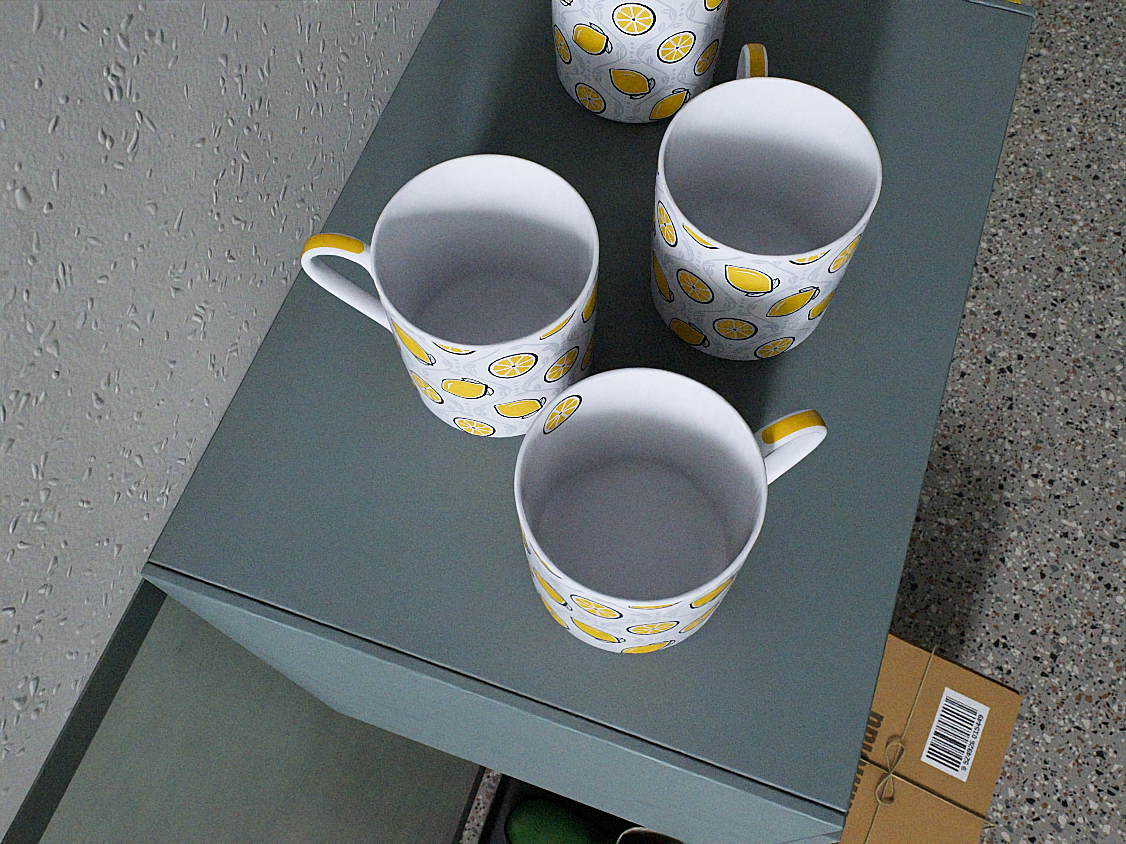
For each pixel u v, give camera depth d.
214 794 0.566
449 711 0.477
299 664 0.522
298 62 0.413
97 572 0.386
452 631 0.404
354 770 0.849
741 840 0.548
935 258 0.468
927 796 1.320
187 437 0.419
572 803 1.580
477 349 0.358
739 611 0.406
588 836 1.490
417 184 0.388
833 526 0.419
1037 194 2.010
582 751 0.436
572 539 0.413
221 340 0.421
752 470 0.350
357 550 0.417
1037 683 1.647
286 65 0.405
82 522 0.366
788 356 0.450
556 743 0.443
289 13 0.395
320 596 0.410
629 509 0.418
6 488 0.322
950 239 0.472
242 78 0.378
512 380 0.382
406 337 0.373
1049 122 2.077
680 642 0.401
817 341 0.452
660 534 0.414
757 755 0.385
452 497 0.426
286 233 0.447
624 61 0.458
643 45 0.448
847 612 0.405
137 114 0.327
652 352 0.451
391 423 0.439
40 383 0.322
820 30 0.521
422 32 0.523
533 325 0.452
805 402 0.441
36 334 0.313
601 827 1.546
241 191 0.401
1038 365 1.866
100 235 0.327
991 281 1.935
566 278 0.439
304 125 0.433
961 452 1.802
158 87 0.333
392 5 0.480
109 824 0.457
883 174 0.487
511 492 0.426
